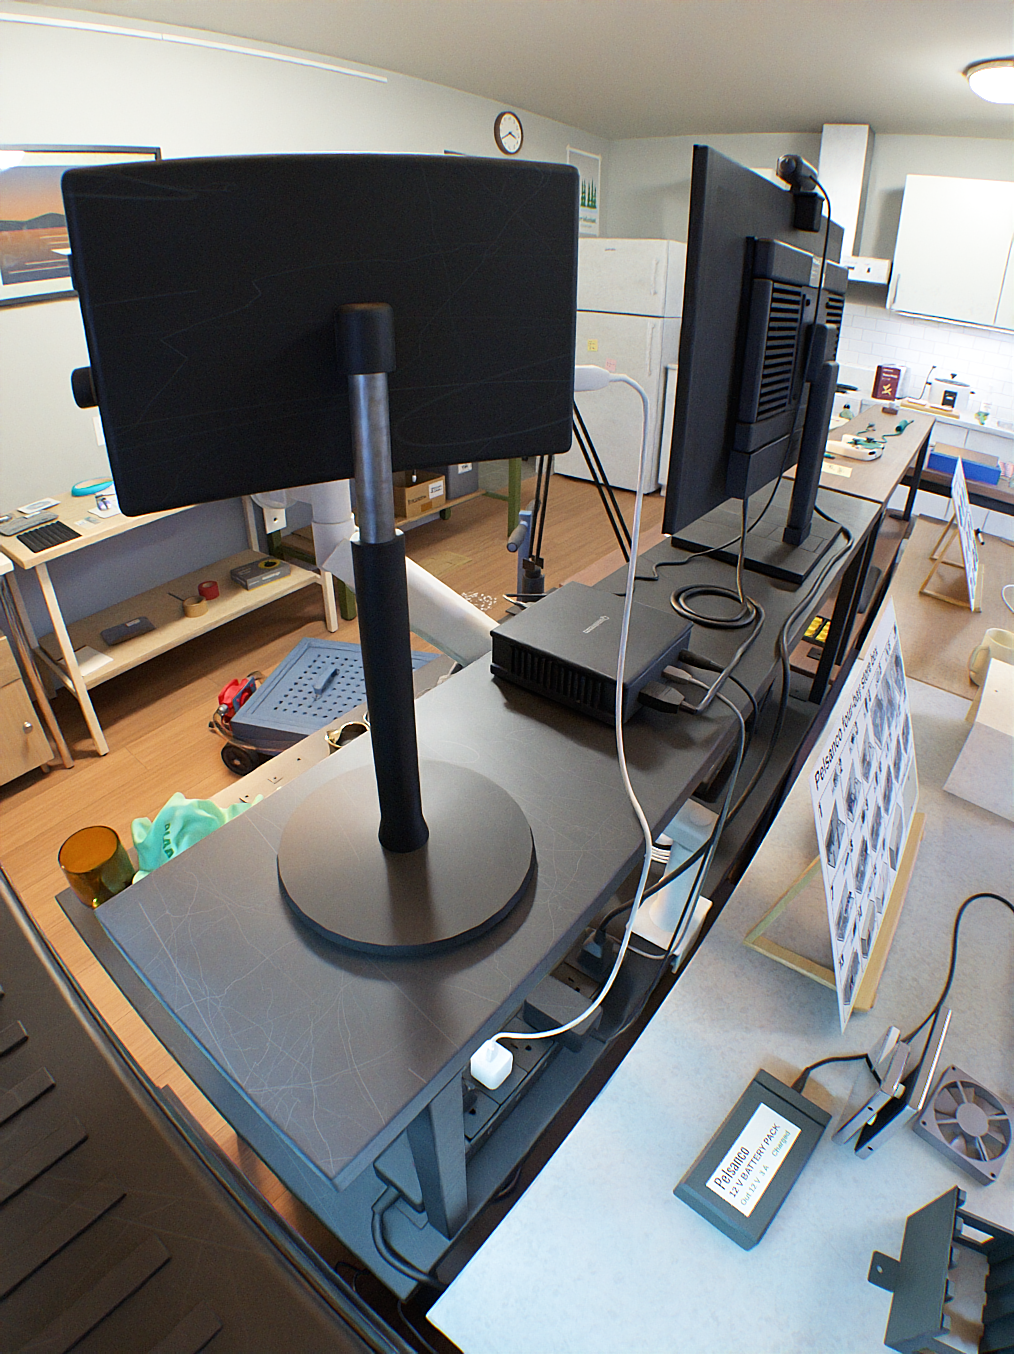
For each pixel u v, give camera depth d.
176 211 0.192
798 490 0.700
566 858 0.366
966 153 2.703
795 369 0.614
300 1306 0.124
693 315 0.470
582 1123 0.511
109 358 0.208
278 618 2.955
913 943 0.639
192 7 1.687
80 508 2.051
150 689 2.484
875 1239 0.403
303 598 3.119
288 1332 0.119
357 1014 0.285
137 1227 0.136
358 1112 0.245
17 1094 0.160
